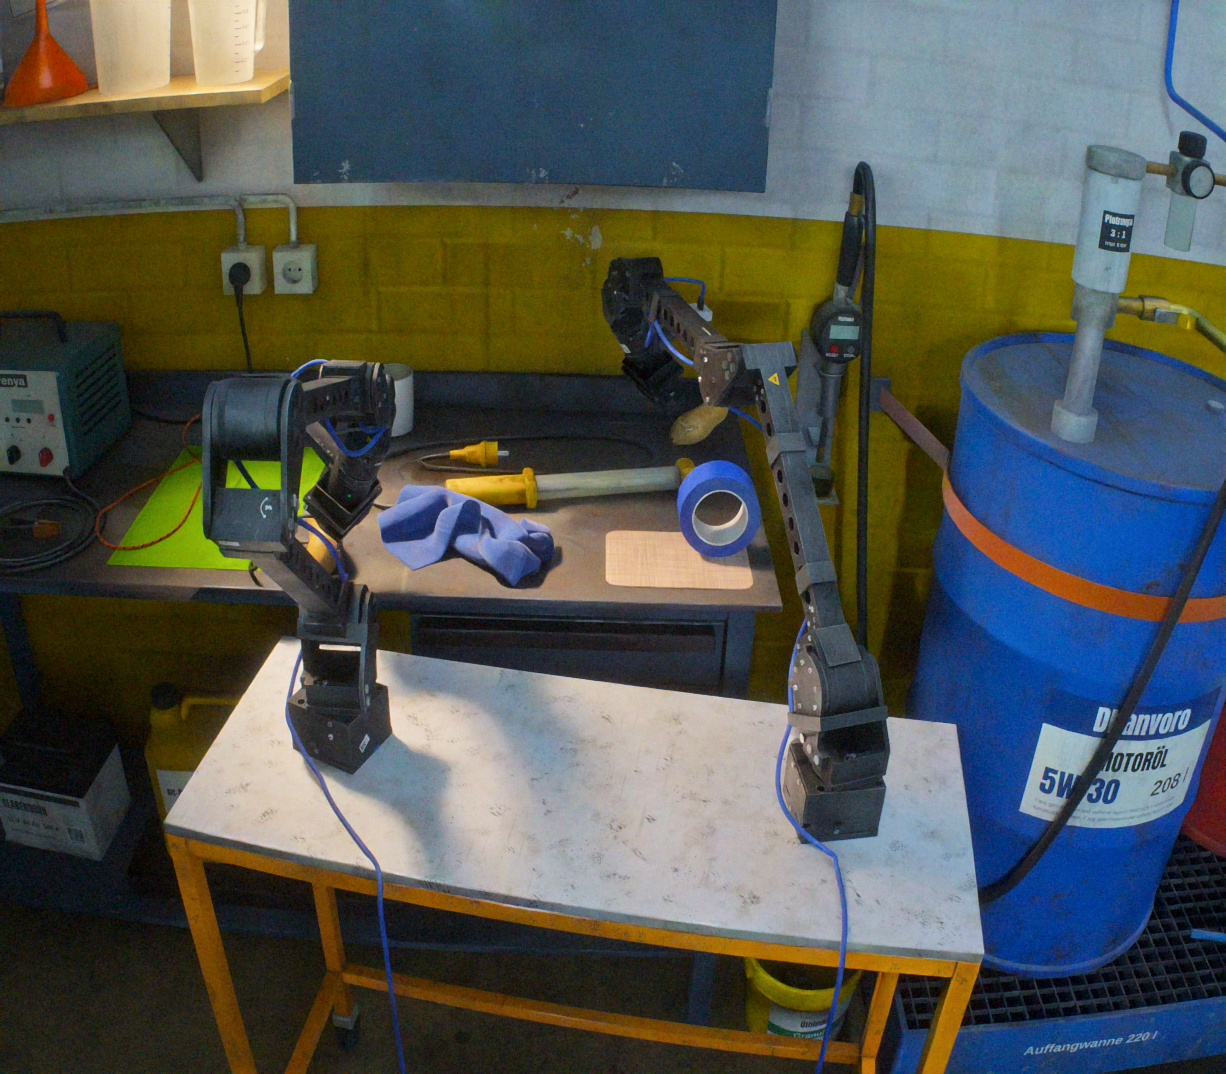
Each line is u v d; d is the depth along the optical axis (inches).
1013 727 66.15
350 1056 75.67
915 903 46.77
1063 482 59.13
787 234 77.32
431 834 49.45
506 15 59.58
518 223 76.81
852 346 75.05
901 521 87.36
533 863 48.31
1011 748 66.67
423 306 79.33
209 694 79.13
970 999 71.54
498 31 59.98
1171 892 78.74
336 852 48.08
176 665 92.70
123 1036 74.50
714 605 61.30
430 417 80.01
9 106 64.37
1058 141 74.00
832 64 71.98
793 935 45.32
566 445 76.91
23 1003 75.43
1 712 95.14
